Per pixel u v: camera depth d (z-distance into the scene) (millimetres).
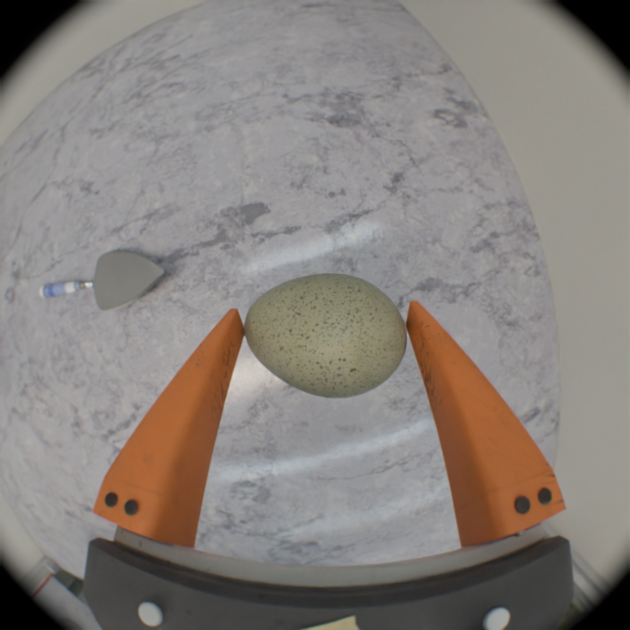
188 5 203
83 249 240
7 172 221
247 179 240
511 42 124
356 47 227
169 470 54
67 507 267
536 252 249
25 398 252
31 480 264
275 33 223
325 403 256
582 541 165
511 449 50
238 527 266
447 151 240
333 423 257
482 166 241
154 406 70
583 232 176
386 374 105
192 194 240
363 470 262
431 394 87
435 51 227
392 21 221
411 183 242
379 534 269
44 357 248
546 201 214
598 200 141
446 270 249
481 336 254
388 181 242
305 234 245
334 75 231
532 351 256
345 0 216
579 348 219
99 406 253
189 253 244
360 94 234
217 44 222
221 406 91
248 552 270
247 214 242
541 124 166
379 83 233
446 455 70
